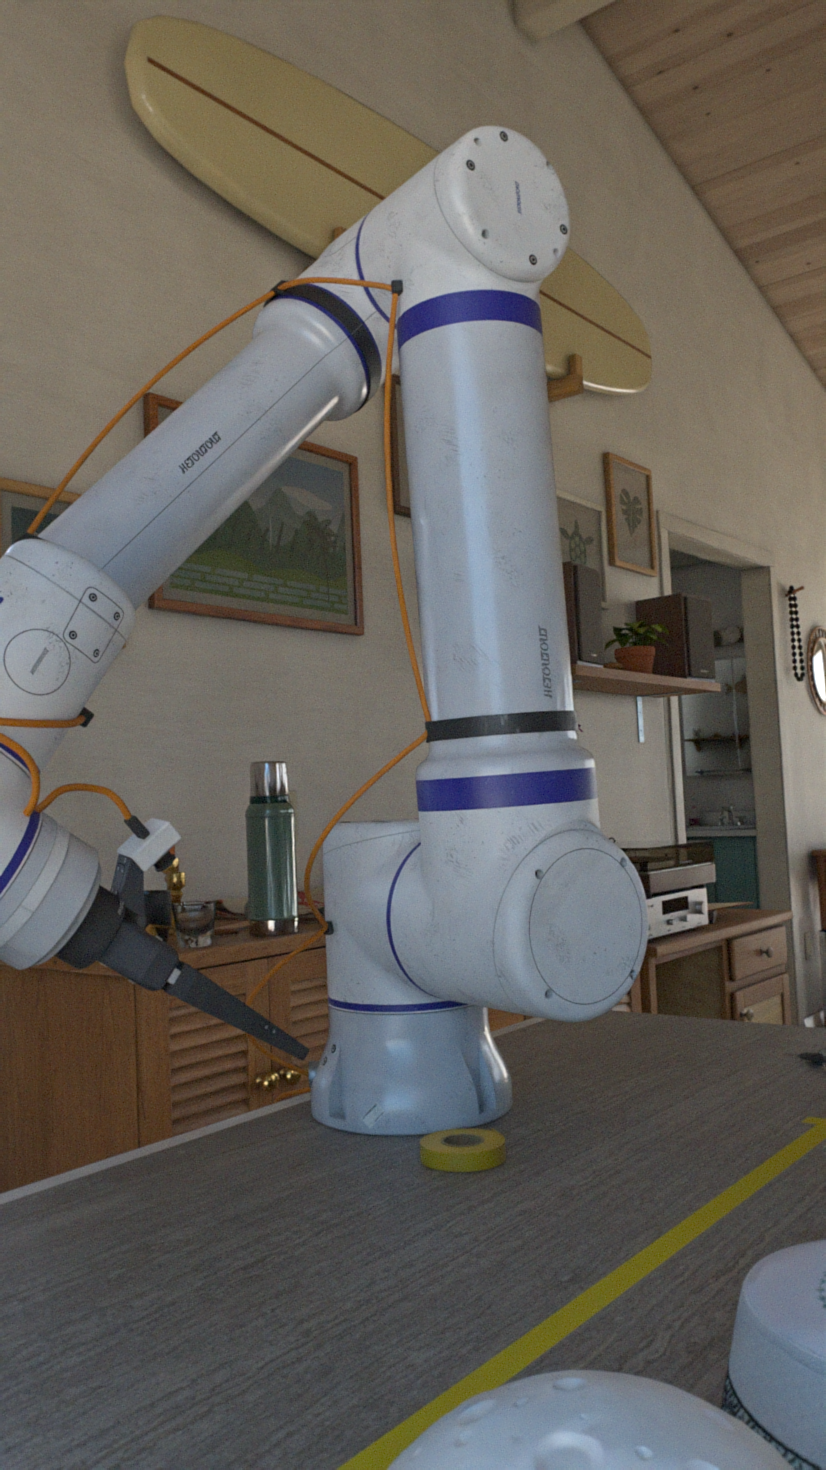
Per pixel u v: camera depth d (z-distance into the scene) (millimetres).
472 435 957
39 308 2212
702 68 4170
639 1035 1424
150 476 949
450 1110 1040
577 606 3262
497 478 955
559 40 3935
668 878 3164
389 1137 1033
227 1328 664
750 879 6125
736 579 6765
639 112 4392
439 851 960
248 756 2550
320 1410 569
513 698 946
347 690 2825
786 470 5336
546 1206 842
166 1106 1747
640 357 4018
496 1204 850
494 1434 287
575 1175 908
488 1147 940
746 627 5102
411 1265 744
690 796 6912
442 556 967
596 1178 899
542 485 975
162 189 2479
